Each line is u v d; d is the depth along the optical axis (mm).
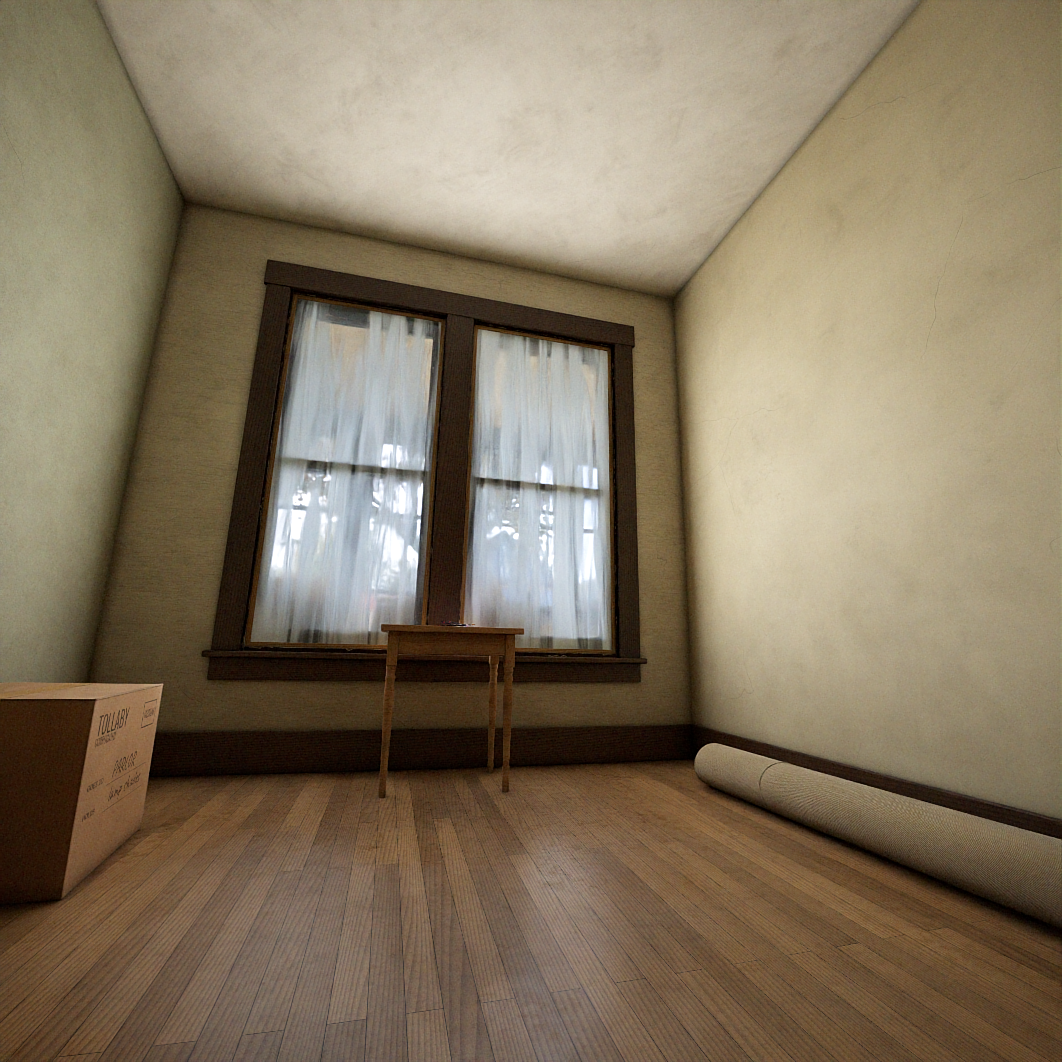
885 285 1761
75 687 1375
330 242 2720
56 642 1837
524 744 2426
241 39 1852
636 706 2623
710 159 2292
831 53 1856
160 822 1534
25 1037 685
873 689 1695
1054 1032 733
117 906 1043
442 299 2794
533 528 2708
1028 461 1313
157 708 1536
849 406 1875
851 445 1854
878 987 841
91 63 1746
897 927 1030
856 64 1888
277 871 1235
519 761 2404
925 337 1609
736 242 2622
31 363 1604
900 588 1631
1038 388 1301
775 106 2052
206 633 2201
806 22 1763
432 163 2344
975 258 1474
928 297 1607
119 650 2106
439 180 2432
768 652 2186
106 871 1198
